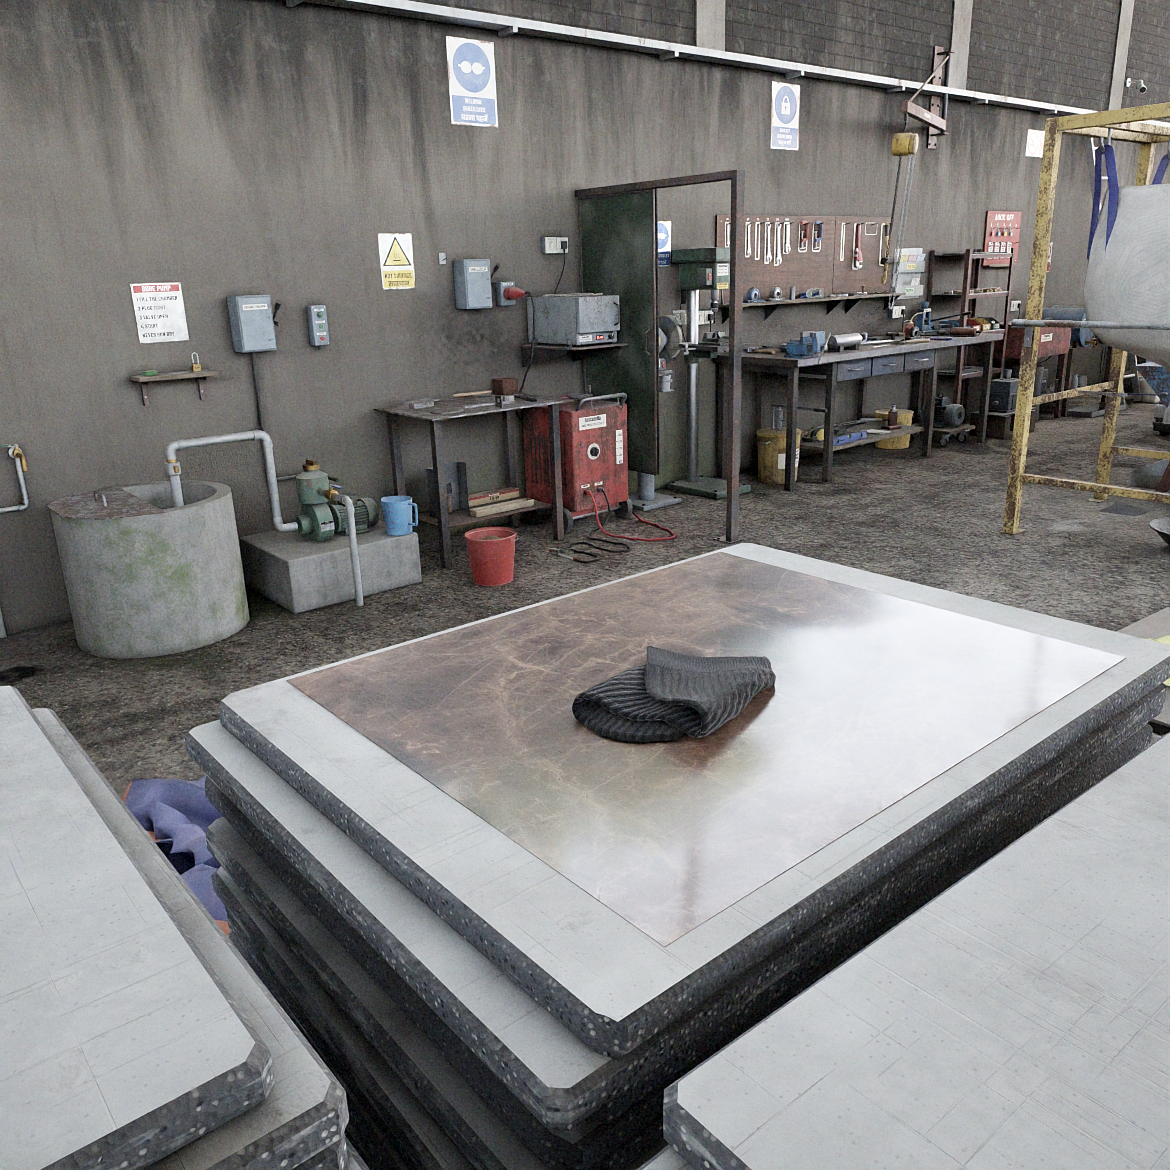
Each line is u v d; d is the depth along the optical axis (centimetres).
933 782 56.9
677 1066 44.0
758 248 684.8
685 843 51.6
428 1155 50.1
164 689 370.3
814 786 56.8
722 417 690.2
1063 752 64.2
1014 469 530.4
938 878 58.0
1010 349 866.3
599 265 575.7
